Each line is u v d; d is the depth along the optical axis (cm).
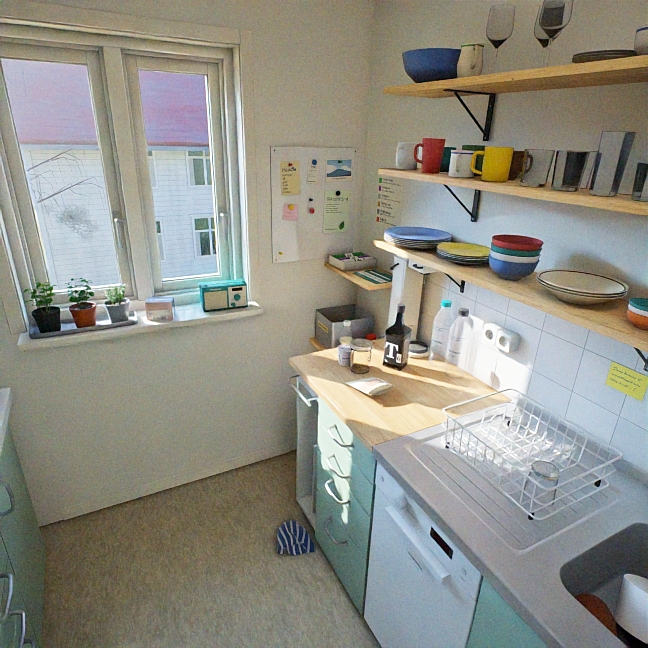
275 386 250.5
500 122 151.6
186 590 188.2
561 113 132.3
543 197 114.2
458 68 139.5
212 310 208.6
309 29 191.6
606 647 84.8
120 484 227.8
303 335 246.8
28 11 148.2
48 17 151.0
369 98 214.8
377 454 135.8
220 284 207.8
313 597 187.0
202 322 203.0
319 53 197.1
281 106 197.7
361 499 154.1
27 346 173.4
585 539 107.7
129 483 230.0
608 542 108.9
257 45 184.6
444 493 120.3
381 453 134.1
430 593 125.7
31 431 198.2
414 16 179.7
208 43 177.5
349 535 167.7
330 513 180.9
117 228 191.9
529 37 137.5
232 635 171.9
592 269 131.4
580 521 113.1
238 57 182.9
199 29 172.1
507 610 98.7
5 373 185.1
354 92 210.7
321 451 179.1
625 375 126.5
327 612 181.3
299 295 236.5
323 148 212.3
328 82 203.4
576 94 127.6
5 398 155.7
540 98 137.4
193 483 245.3
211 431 241.6
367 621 166.4
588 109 125.3
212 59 188.1
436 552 119.3
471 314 175.9
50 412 199.0
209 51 183.9
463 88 138.6
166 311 196.8
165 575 194.2
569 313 112.9
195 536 213.3
